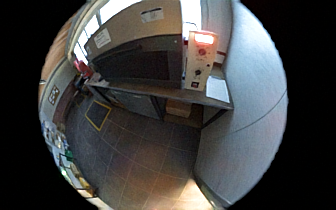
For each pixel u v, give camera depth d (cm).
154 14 15.9
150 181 72.9
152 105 79.3
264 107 11.9
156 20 18.3
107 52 37.0
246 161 11.8
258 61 12.8
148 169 86.8
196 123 107.3
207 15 30.0
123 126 137.1
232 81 47.2
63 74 130.7
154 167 88.6
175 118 117.6
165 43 27.1
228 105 41.9
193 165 82.7
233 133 35.4
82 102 217.5
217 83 54.9
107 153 102.5
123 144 114.8
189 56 30.6
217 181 22.4
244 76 30.1
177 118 117.1
